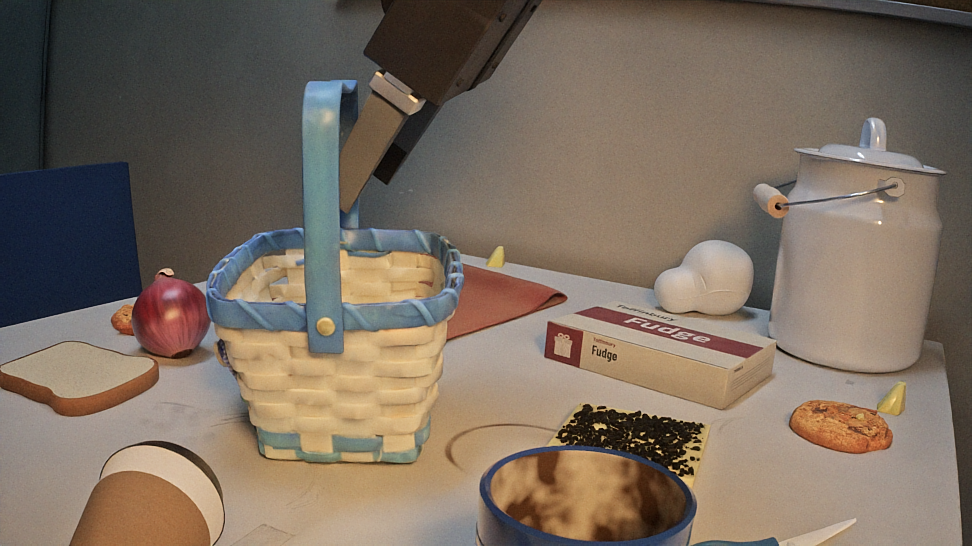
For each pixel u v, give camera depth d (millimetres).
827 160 737
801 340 763
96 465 449
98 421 511
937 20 825
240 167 1417
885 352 724
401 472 495
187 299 634
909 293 714
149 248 1584
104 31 1585
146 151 1550
